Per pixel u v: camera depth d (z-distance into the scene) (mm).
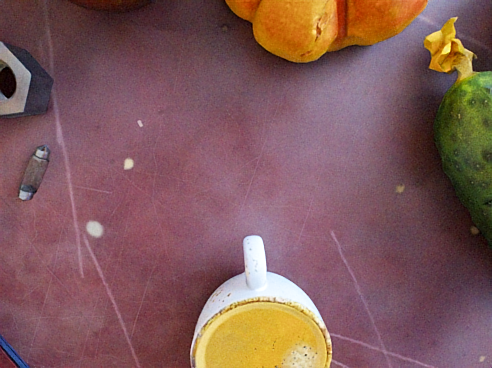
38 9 135
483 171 125
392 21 115
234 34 140
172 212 161
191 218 162
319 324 127
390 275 174
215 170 156
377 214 164
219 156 154
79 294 171
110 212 159
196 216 161
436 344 187
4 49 124
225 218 162
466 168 130
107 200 158
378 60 145
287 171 157
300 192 160
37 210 158
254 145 153
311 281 173
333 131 153
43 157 144
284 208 162
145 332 178
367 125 152
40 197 156
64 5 135
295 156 155
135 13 137
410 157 157
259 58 143
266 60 144
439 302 179
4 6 135
